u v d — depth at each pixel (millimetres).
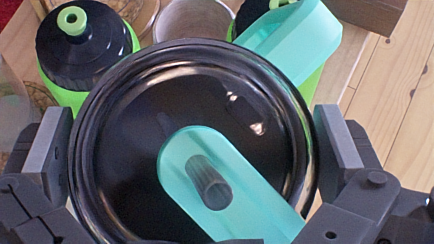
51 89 412
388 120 1299
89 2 408
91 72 389
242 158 171
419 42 1365
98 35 394
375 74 1338
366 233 128
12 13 712
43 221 129
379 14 554
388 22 559
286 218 174
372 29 581
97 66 390
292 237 176
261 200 172
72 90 402
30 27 591
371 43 1365
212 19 549
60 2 559
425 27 1378
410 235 149
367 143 175
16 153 168
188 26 564
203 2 535
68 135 182
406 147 1277
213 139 169
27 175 155
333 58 576
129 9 556
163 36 538
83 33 382
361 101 1315
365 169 155
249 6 405
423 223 146
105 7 406
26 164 157
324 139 175
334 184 163
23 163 164
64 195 175
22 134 177
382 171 155
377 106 1311
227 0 599
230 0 599
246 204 174
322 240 125
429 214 147
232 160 170
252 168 172
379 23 566
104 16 401
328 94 562
